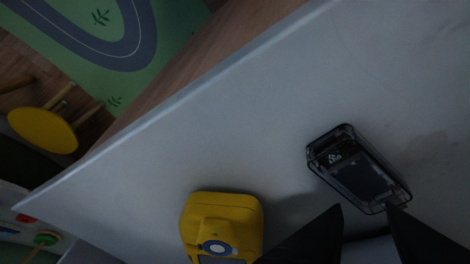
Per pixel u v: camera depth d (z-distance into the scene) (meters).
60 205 0.234
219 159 0.166
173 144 0.162
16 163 1.416
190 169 0.176
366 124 0.133
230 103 0.136
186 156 0.168
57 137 1.127
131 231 0.249
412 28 0.101
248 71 0.123
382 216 0.181
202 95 0.135
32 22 1.082
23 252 1.318
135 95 1.247
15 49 1.178
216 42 0.300
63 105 1.314
